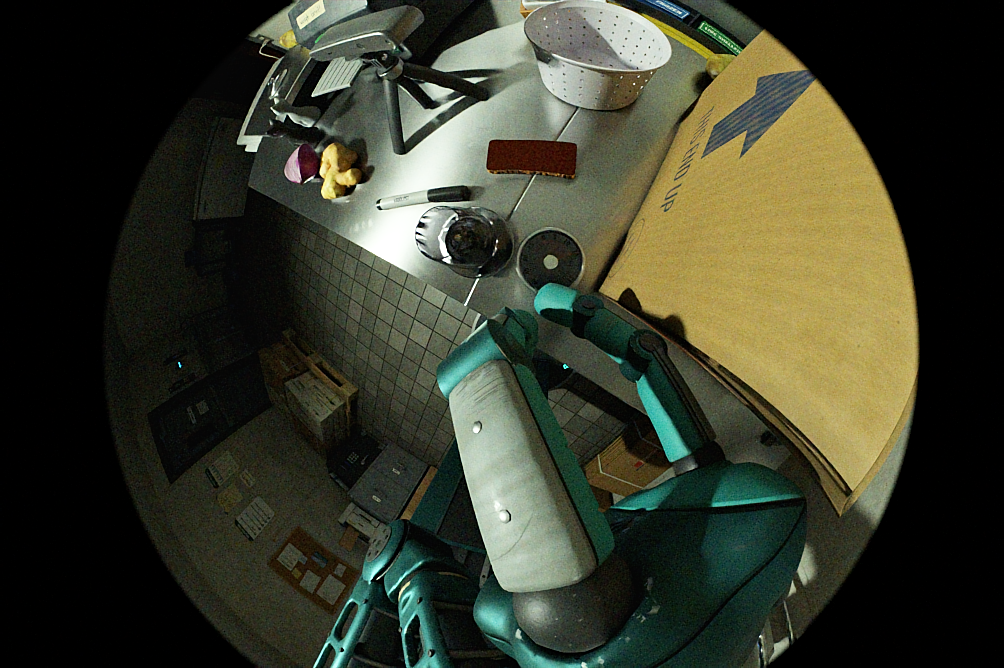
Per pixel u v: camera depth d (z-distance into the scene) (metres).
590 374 0.274
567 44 0.098
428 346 1.368
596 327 0.095
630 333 0.086
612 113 0.147
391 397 1.628
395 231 0.250
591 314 0.097
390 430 1.811
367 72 0.137
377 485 1.440
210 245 1.072
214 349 1.363
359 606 0.080
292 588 0.518
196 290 1.076
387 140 0.198
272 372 1.304
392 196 0.219
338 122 0.183
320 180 0.230
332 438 1.593
